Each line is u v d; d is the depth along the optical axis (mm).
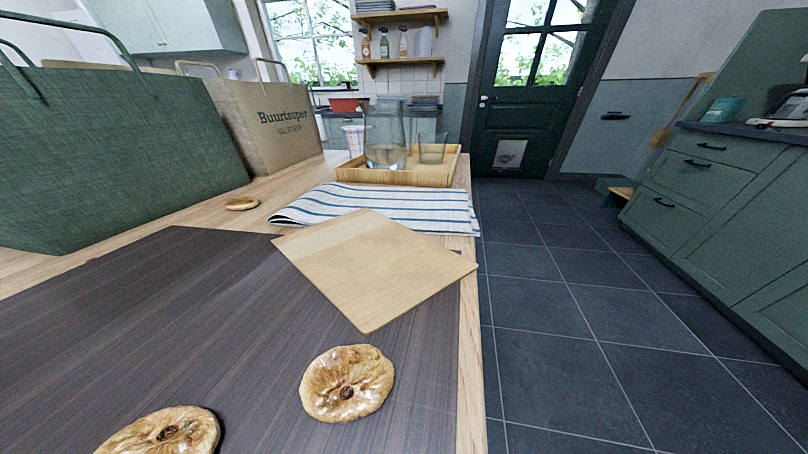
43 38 2444
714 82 1254
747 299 1007
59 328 207
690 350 987
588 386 870
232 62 2730
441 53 2347
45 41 2458
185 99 405
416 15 2062
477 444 135
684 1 1872
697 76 1930
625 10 1946
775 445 719
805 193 890
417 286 242
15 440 139
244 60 2695
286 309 222
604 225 1929
